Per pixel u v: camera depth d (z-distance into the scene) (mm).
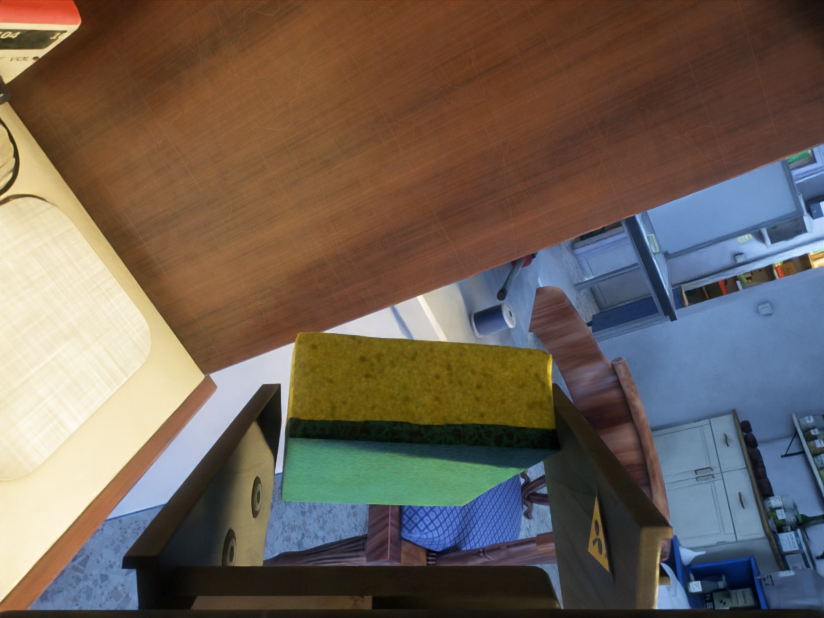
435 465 150
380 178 413
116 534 1208
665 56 341
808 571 3417
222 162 436
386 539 1189
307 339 138
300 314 480
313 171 423
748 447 4490
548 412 141
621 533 99
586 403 1669
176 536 90
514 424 138
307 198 433
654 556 92
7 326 400
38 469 391
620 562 99
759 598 3403
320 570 90
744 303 4283
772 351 4390
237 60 400
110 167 461
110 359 455
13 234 423
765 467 4530
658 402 4792
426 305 570
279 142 419
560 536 139
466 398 139
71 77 435
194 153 438
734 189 3831
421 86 380
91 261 468
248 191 442
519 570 90
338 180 421
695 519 3989
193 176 447
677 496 4210
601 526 108
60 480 400
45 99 448
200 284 490
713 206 3904
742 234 3902
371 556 1187
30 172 452
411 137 396
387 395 135
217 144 431
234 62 402
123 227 483
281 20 382
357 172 415
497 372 143
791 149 347
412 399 136
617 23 340
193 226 467
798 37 323
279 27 384
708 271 5688
